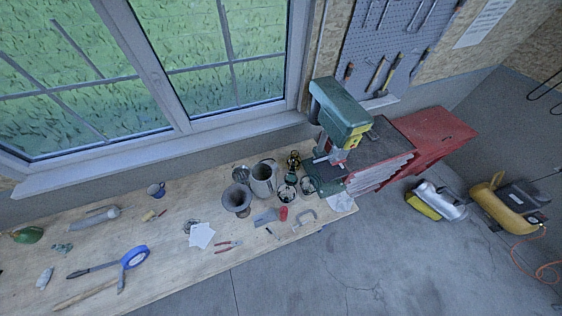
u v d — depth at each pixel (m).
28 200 1.032
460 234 2.022
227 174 1.384
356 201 2.219
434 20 1.067
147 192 1.204
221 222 1.176
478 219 2.125
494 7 1.191
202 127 1.109
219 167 1.419
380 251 1.903
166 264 1.034
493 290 1.730
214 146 1.130
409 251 1.909
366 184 1.649
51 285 0.967
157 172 1.238
